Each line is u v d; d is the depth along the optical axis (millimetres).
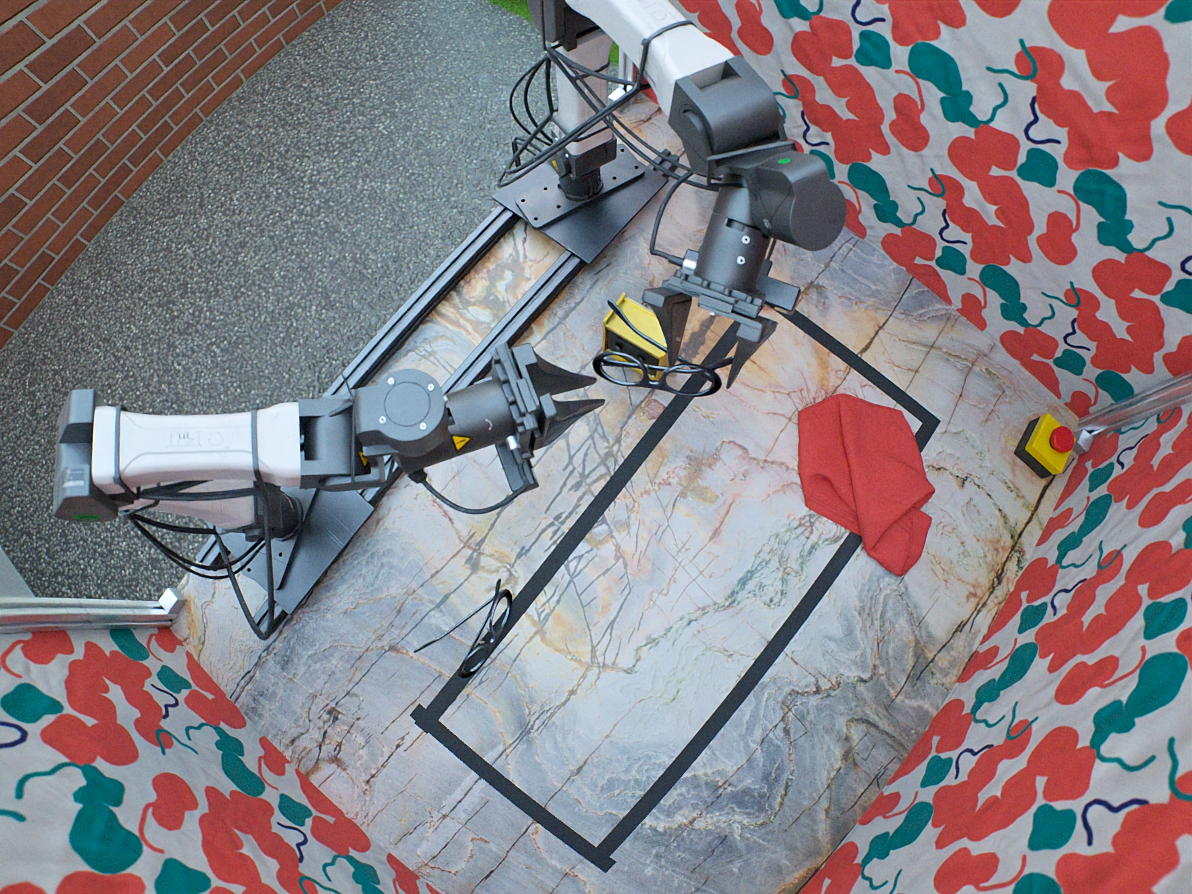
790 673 831
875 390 923
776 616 849
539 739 811
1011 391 924
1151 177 529
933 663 831
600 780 799
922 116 700
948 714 783
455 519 879
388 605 851
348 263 1909
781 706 821
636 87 526
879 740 807
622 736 813
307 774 793
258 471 482
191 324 1867
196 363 1836
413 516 879
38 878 379
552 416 534
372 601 852
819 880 741
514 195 955
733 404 917
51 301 1901
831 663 834
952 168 735
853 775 797
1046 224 689
